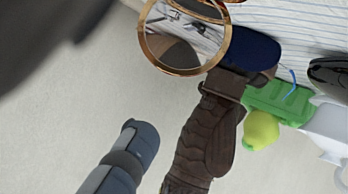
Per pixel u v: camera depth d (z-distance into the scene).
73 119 0.562
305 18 0.349
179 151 0.540
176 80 0.649
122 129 0.195
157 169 0.661
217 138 0.520
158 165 0.660
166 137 0.659
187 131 0.537
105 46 0.569
